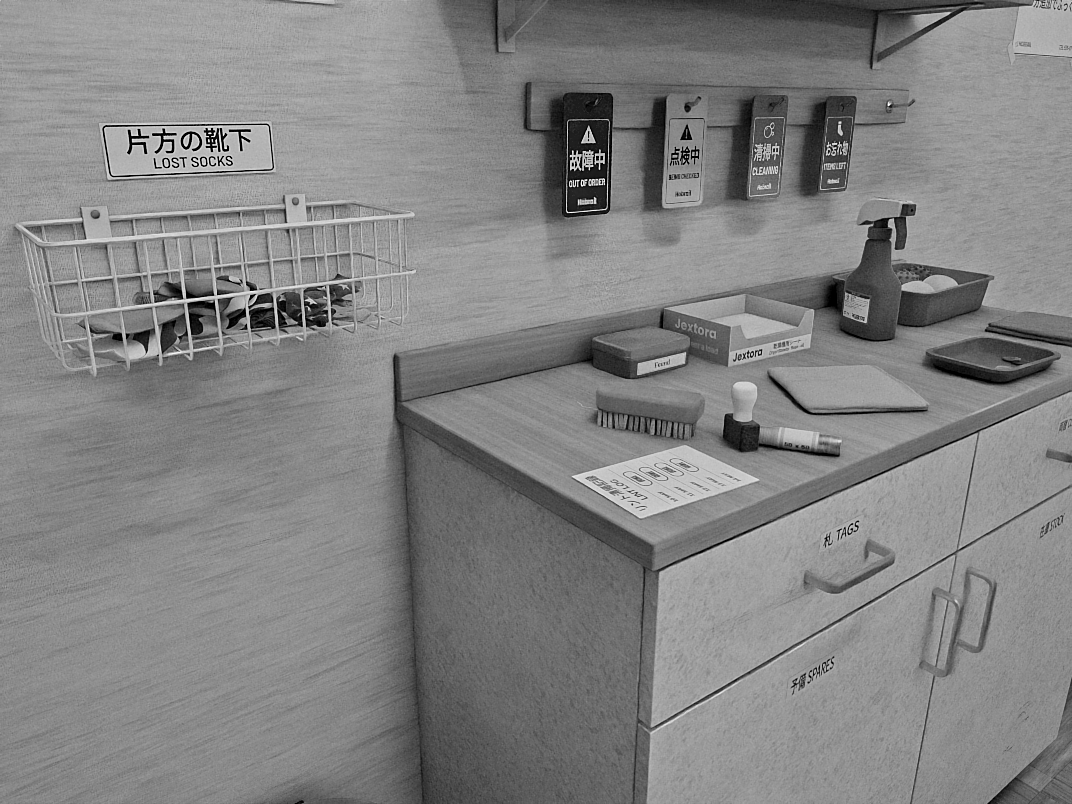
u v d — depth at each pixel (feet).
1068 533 4.333
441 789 3.877
